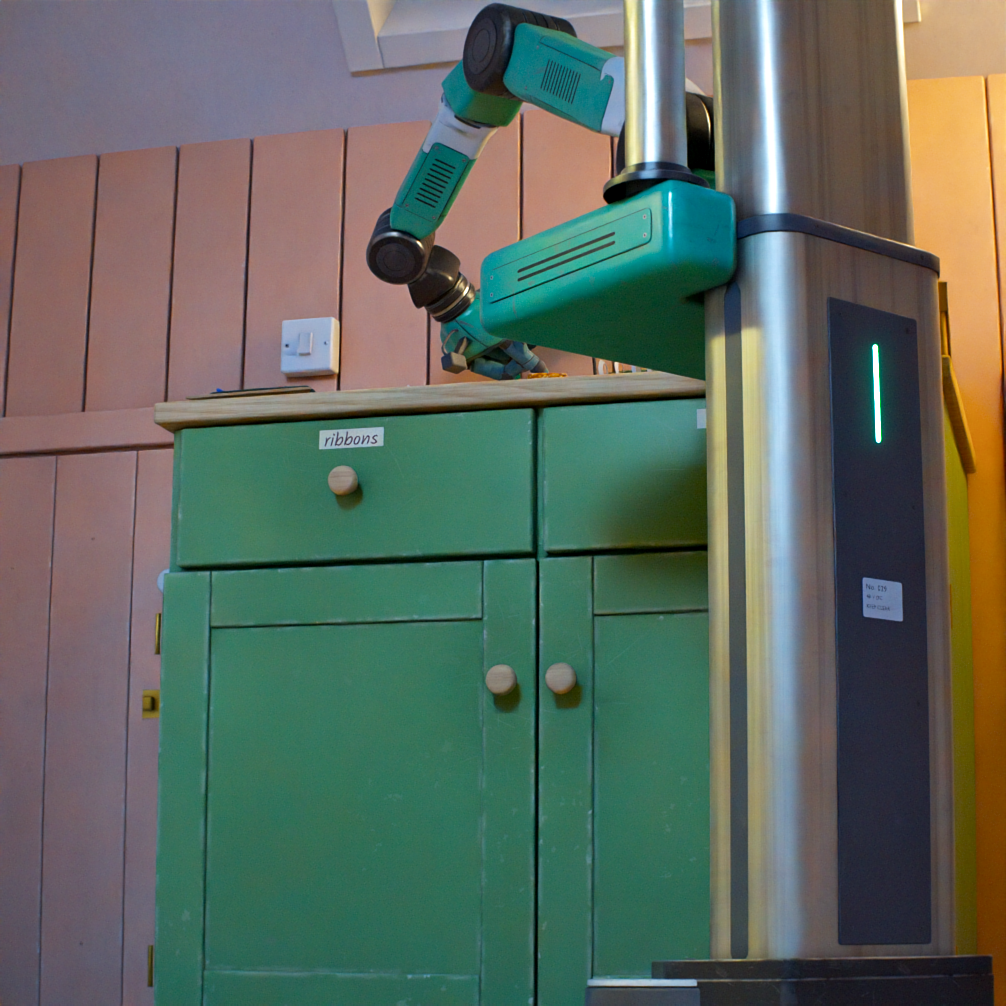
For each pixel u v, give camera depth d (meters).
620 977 2.244
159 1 2.968
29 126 3.118
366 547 2.408
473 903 2.305
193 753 2.410
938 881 1.813
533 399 2.383
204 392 3.005
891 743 1.802
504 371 2.658
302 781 2.379
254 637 2.426
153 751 2.903
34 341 3.089
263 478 2.455
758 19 1.903
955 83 2.827
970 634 2.640
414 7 2.994
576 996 2.251
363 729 2.374
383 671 2.381
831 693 1.773
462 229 2.958
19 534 3.018
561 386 2.376
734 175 1.899
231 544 2.449
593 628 2.331
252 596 2.430
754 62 1.897
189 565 2.458
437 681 2.364
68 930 2.883
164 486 2.976
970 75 2.823
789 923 1.721
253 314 3.010
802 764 1.747
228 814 2.392
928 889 1.801
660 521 2.331
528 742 2.319
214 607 2.439
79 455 3.019
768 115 1.881
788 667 1.763
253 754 2.399
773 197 1.865
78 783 2.921
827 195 1.889
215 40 2.989
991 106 2.808
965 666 2.508
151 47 3.012
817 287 1.840
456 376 2.917
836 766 1.763
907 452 1.869
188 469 2.480
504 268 1.993
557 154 2.946
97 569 2.977
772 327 1.824
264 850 2.374
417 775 2.348
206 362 3.014
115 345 3.055
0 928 2.908
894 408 1.868
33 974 2.883
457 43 2.920
